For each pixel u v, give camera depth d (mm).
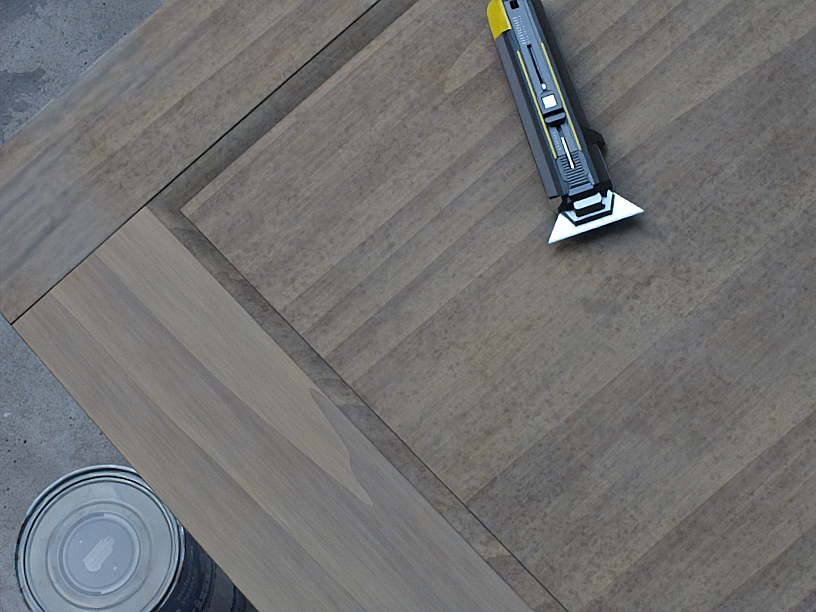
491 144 1236
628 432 1144
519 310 1189
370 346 1201
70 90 1311
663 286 1174
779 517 1104
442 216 1225
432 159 1242
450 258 1212
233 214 1258
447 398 1177
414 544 1136
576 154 1190
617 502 1129
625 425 1146
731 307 1160
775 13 1228
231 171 1270
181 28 1311
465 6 1280
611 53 1243
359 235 1232
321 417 1179
